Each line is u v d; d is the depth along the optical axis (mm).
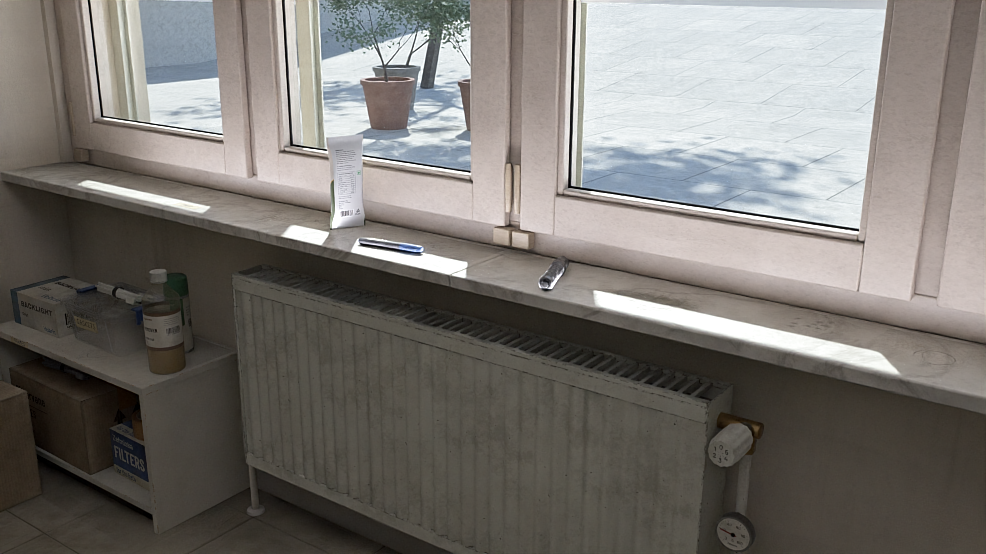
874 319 1446
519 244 1775
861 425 1471
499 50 1703
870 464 1477
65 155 2623
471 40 1744
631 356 1688
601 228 1667
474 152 1791
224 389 2311
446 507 1870
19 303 2473
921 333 1402
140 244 2504
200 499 2312
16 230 2570
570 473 1658
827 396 1492
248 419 2186
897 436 1442
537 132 1697
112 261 2602
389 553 2164
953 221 1328
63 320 2403
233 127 2180
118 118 2485
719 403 1500
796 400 1524
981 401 1195
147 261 2503
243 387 2169
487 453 1771
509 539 1782
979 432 1370
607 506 1627
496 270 1690
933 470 1422
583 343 1743
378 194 1962
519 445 1719
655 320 1450
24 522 2280
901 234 1373
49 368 2501
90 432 2348
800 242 1463
